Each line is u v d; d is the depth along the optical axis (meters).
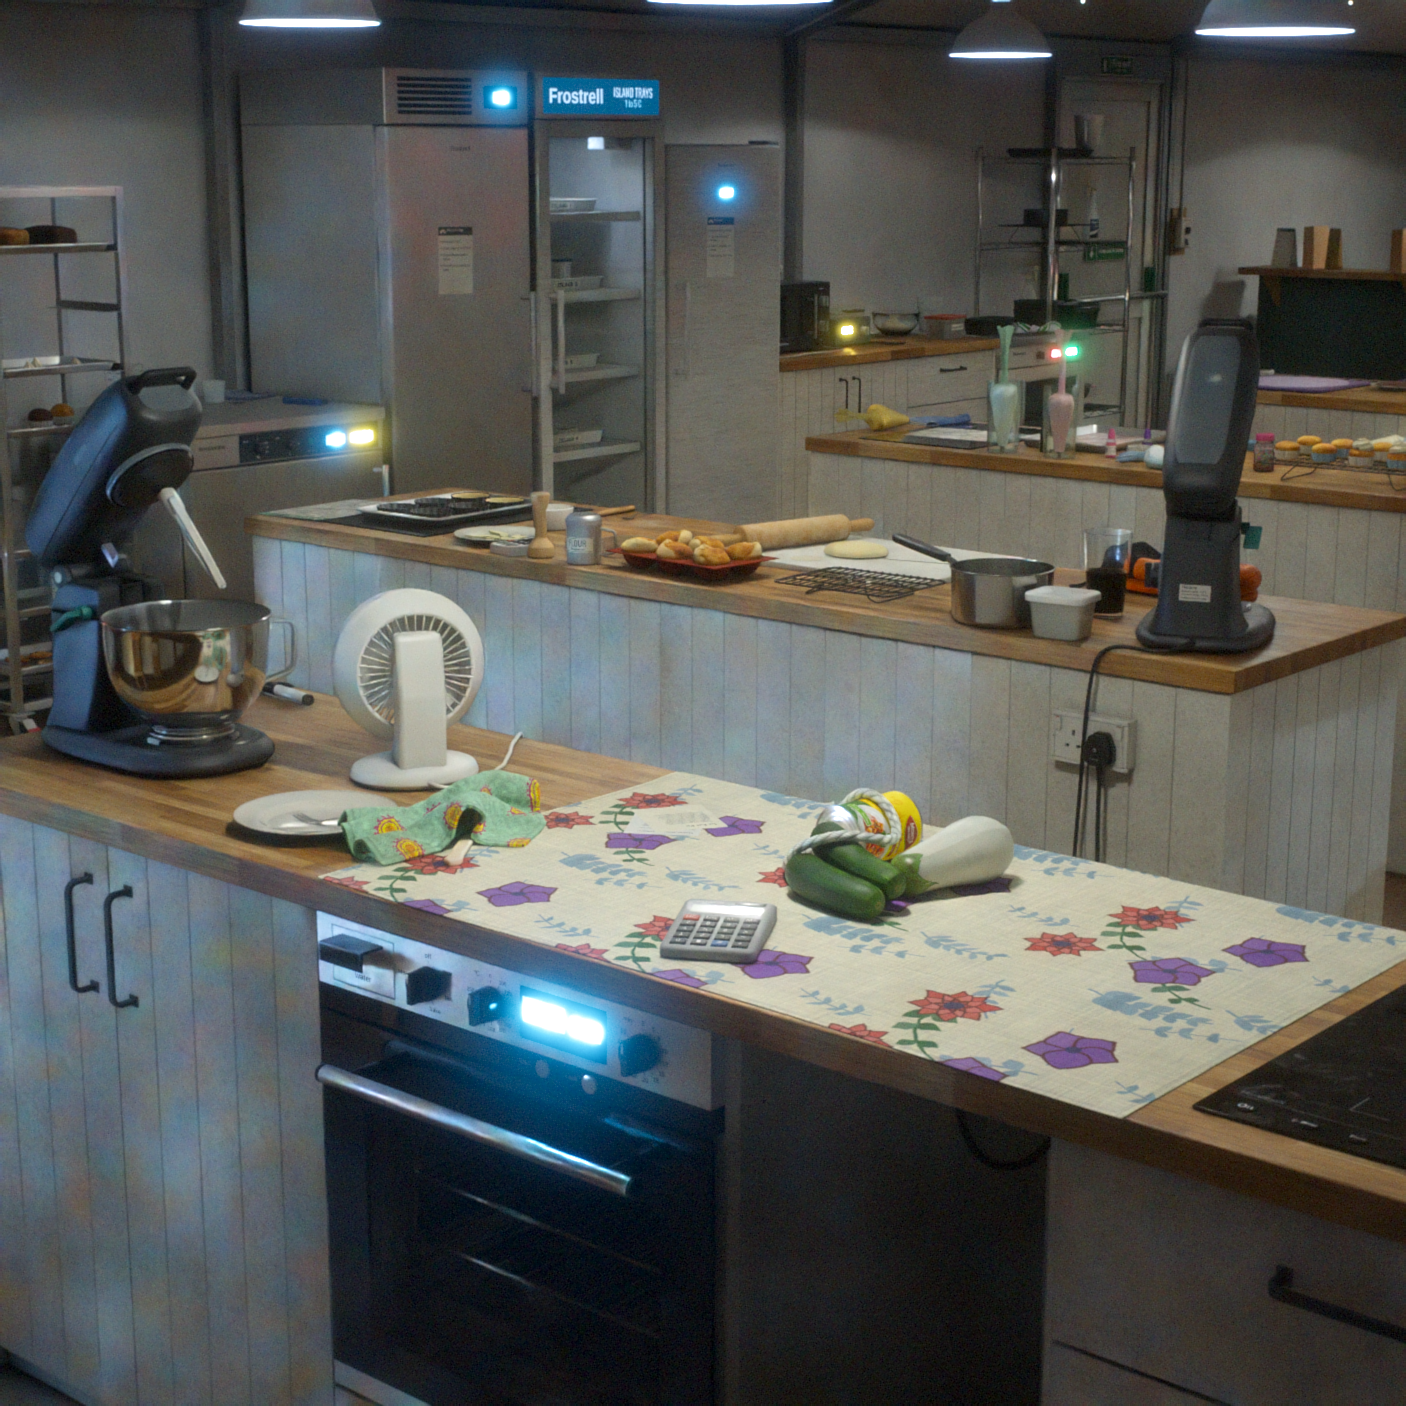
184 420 3.210
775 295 9.061
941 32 10.818
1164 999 2.391
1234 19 5.984
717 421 8.918
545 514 4.895
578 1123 2.582
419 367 7.754
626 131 8.305
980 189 11.048
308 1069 2.873
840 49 10.362
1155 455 6.222
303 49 8.224
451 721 3.211
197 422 3.234
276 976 2.883
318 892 2.780
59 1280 3.316
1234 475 3.898
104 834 3.039
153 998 3.058
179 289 7.982
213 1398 3.120
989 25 9.205
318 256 7.807
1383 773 4.377
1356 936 2.578
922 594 4.522
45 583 7.768
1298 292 12.997
